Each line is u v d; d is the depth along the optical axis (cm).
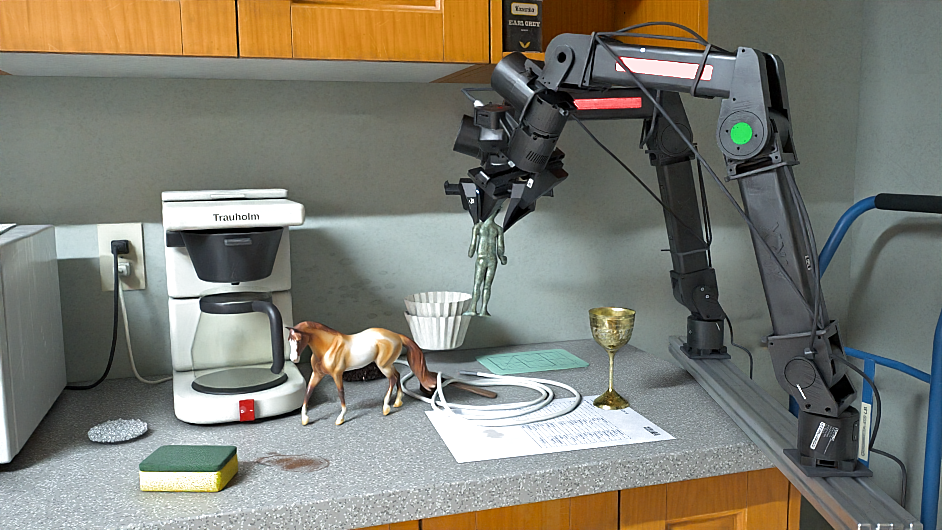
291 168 143.1
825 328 85.6
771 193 86.2
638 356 149.3
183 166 137.7
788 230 85.5
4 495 90.0
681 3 132.3
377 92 146.1
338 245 147.3
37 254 113.7
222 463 90.7
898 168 168.1
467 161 152.7
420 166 150.1
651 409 118.0
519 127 107.0
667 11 136.6
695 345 135.8
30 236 110.3
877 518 75.2
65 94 131.1
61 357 126.0
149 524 82.8
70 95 131.3
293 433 109.3
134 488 91.5
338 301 148.5
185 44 105.9
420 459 99.4
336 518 88.6
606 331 115.9
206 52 106.8
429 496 91.6
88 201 134.0
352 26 112.0
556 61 99.9
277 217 112.4
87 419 116.2
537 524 100.7
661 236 167.0
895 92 167.9
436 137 150.3
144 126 135.1
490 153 124.7
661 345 170.2
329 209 146.0
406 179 149.6
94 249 135.1
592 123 159.4
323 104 143.5
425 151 150.0
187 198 122.2
